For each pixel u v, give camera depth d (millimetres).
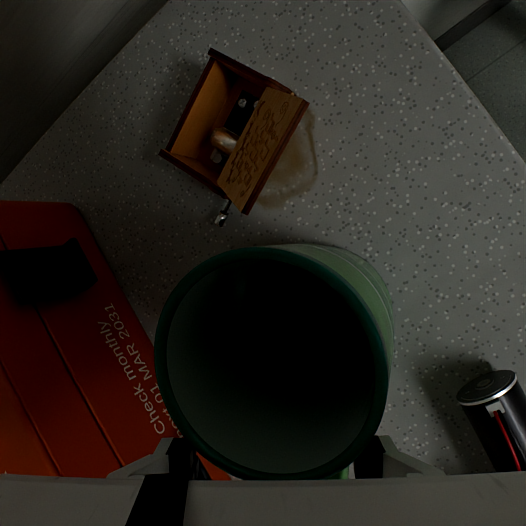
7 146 464
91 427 221
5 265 218
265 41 252
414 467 148
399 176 236
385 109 234
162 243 290
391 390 249
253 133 213
